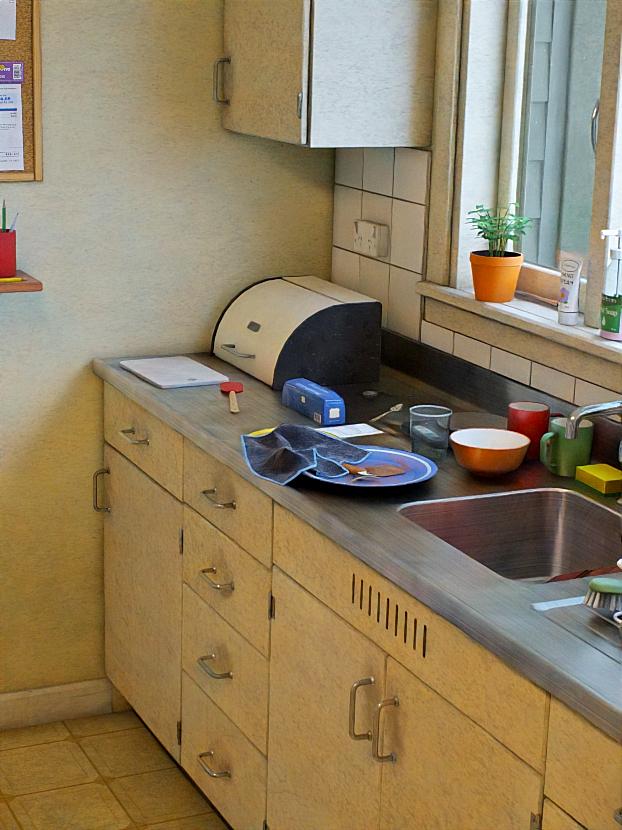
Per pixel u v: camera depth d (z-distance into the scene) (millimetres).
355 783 2639
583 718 2006
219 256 3804
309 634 2763
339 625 2648
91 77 3571
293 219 3863
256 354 3571
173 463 3336
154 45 3615
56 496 3772
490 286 3235
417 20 3364
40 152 3546
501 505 2779
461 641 2276
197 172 3731
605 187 2936
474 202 3372
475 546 2770
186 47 3648
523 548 2814
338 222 3878
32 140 3538
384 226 3638
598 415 2649
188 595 3315
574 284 3006
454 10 3288
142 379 3542
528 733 2129
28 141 3535
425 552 2455
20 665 3835
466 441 2944
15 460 3707
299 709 2829
